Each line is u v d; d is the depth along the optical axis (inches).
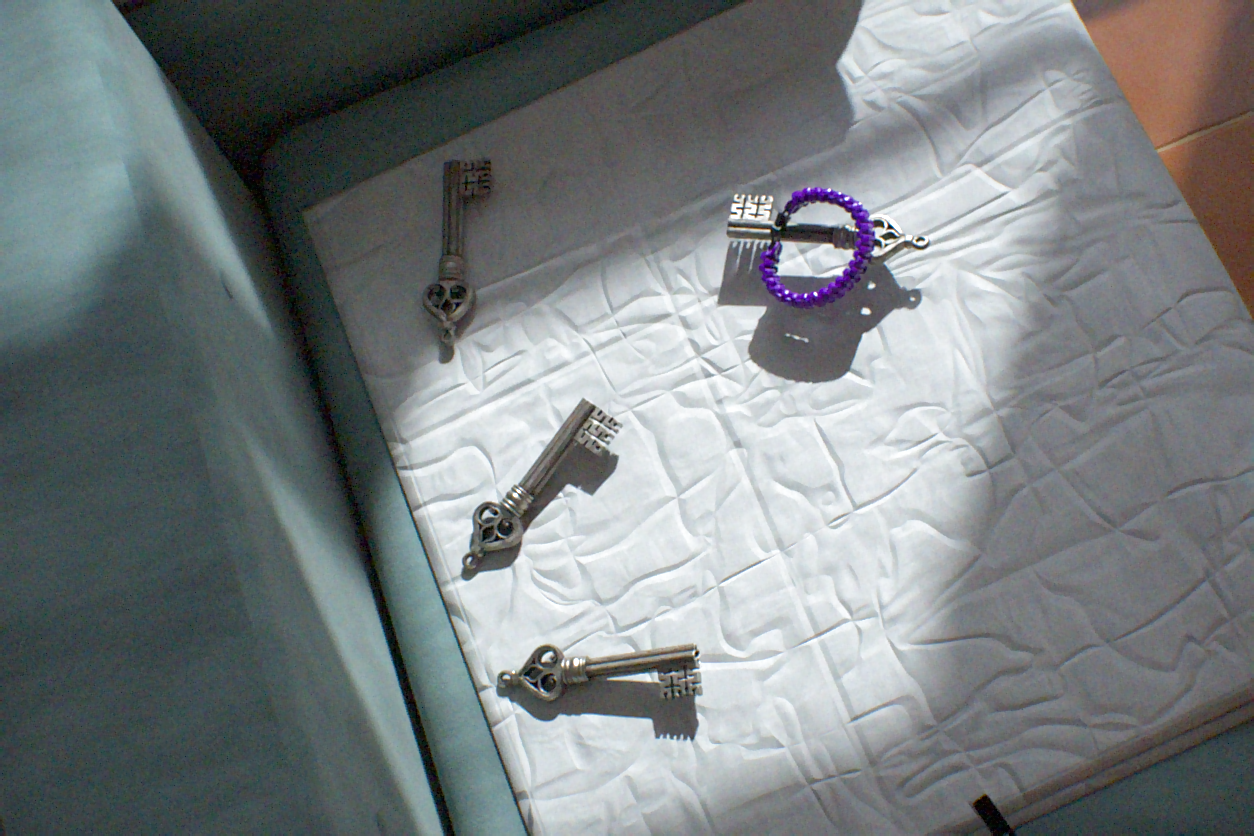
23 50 82.70
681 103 91.87
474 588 87.08
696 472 86.96
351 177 93.57
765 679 84.04
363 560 90.09
